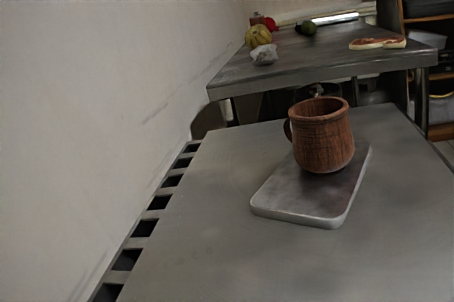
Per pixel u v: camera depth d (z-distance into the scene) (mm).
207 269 350
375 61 628
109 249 443
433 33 1820
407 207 352
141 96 609
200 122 933
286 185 438
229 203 463
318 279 298
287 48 946
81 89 431
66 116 394
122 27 560
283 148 581
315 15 1742
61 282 336
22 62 322
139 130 586
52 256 332
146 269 372
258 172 524
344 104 399
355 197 399
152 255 394
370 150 471
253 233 389
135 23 612
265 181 494
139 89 604
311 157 410
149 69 655
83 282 373
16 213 293
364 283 276
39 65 350
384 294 258
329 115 379
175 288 333
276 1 2075
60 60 389
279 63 756
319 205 379
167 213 478
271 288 304
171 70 771
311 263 320
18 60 316
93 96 458
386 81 2156
